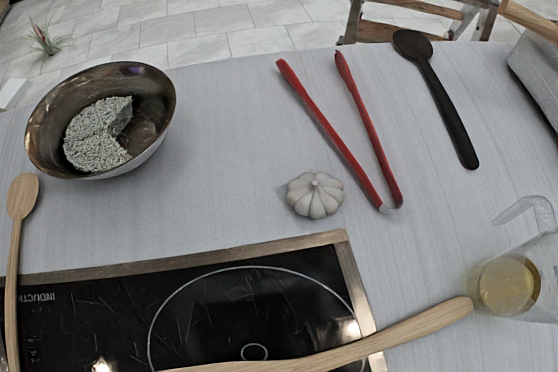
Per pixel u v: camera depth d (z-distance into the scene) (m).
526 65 0.443
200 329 0.332
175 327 0.332
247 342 0.327
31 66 1.766
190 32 1.823
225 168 0.415
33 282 0.346
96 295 0.344
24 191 0.394
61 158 0.391
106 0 2.047
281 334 0.331
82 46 1.815
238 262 0.364
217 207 0.394
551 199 0.397
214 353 0.321
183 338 0.327
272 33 1.807
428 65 0.475
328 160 0.420
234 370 0.305
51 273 0.352
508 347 0.317
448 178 0.410
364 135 0.435
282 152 0.424
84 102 0.421
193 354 0.320
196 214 0.390
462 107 0.459
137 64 0.397
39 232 0.377
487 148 0.430
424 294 0.350
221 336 0.330
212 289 0.351
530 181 0.409
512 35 1.901
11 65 1.789
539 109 0.464
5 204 0.393
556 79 0.392
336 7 1.931
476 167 0.407
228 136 0.434
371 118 0.447
